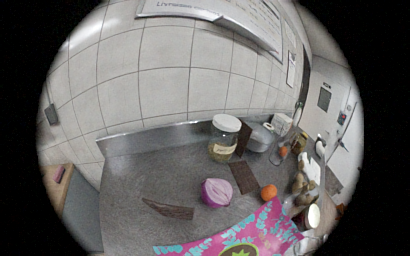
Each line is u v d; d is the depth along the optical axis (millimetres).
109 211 113
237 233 129
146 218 146
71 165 139
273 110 579
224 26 179
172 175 267
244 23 176
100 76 138
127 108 245
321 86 558
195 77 285
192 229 145
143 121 294
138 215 145
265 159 338
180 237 123
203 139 402
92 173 261
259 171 291
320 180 170
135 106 255
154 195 206
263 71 362
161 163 297
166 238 114
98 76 133
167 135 326
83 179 214
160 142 329
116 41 101
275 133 518
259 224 138
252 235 115
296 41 254
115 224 91
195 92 315
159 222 147
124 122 262
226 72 310
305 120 1183
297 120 647
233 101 396
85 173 230
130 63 175
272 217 141
